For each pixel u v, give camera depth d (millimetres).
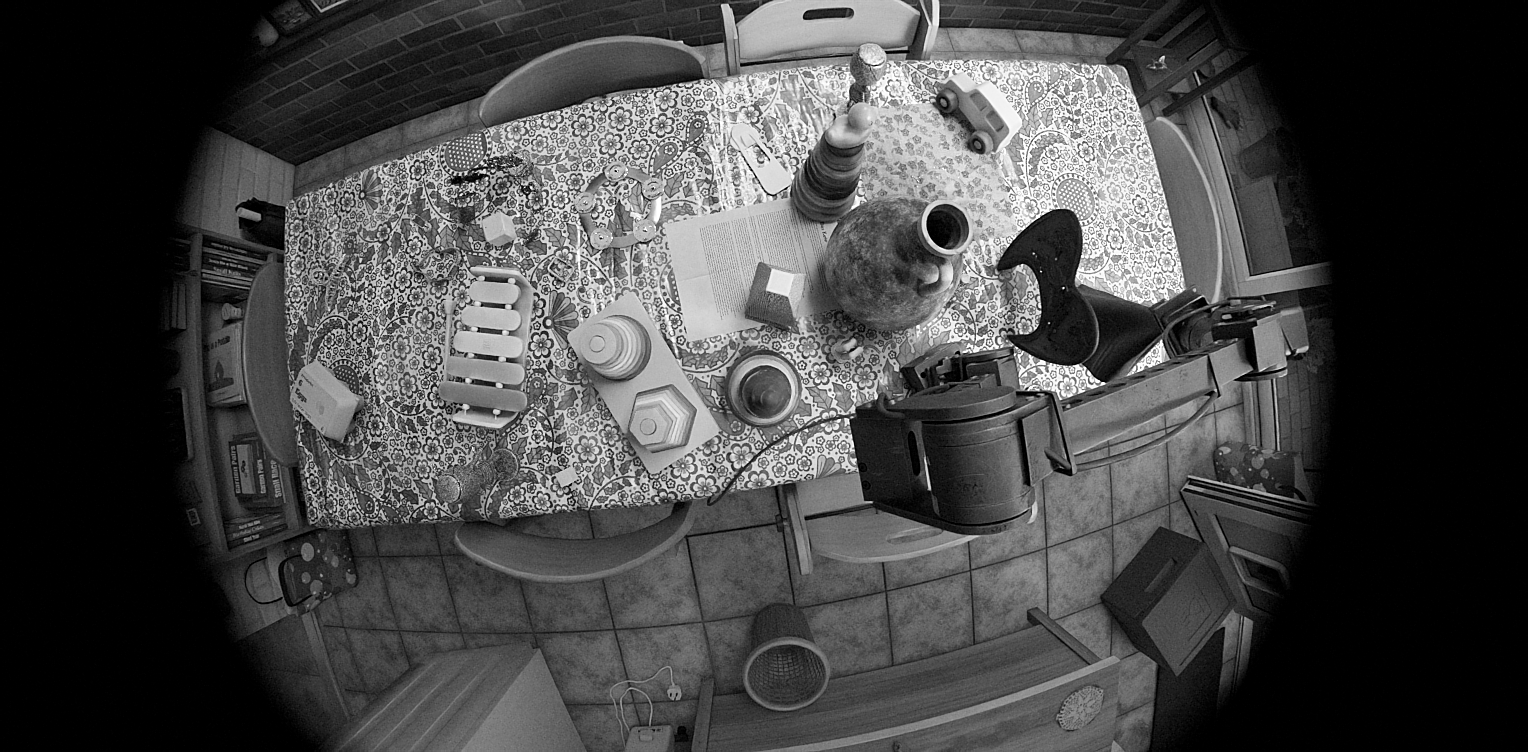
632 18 1348
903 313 589
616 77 840
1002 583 1481
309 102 1234
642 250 768
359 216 772
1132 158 776
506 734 1058
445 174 775
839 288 636
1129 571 1446
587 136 776
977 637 1473
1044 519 1493
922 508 303
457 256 753
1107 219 770
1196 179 749
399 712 1063
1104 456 1497
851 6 785
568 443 756
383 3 951
